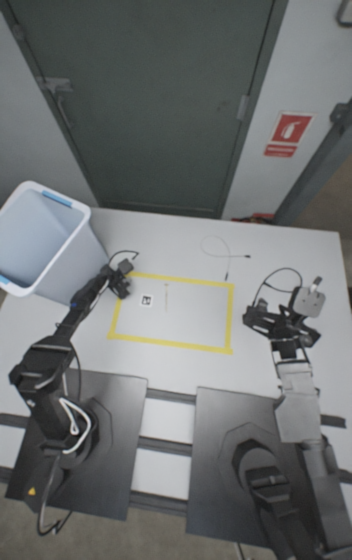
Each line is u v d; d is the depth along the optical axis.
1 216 0.700
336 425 0.741
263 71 0.790
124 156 1.207
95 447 0.718
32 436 0.739
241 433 0.725
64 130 1.108
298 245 1.019
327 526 0.312
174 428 0.771
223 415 0.752
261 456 0.643
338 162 0.954
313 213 1.912
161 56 0.788
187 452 0.723
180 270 0.985
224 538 0.642
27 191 0.740
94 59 0.821
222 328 0.891
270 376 0.825
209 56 0.771
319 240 1.027
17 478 0.700
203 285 0.958
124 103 0.951
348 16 0.610
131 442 0.729
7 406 0.804
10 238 0.753
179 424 0.775
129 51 0.786
